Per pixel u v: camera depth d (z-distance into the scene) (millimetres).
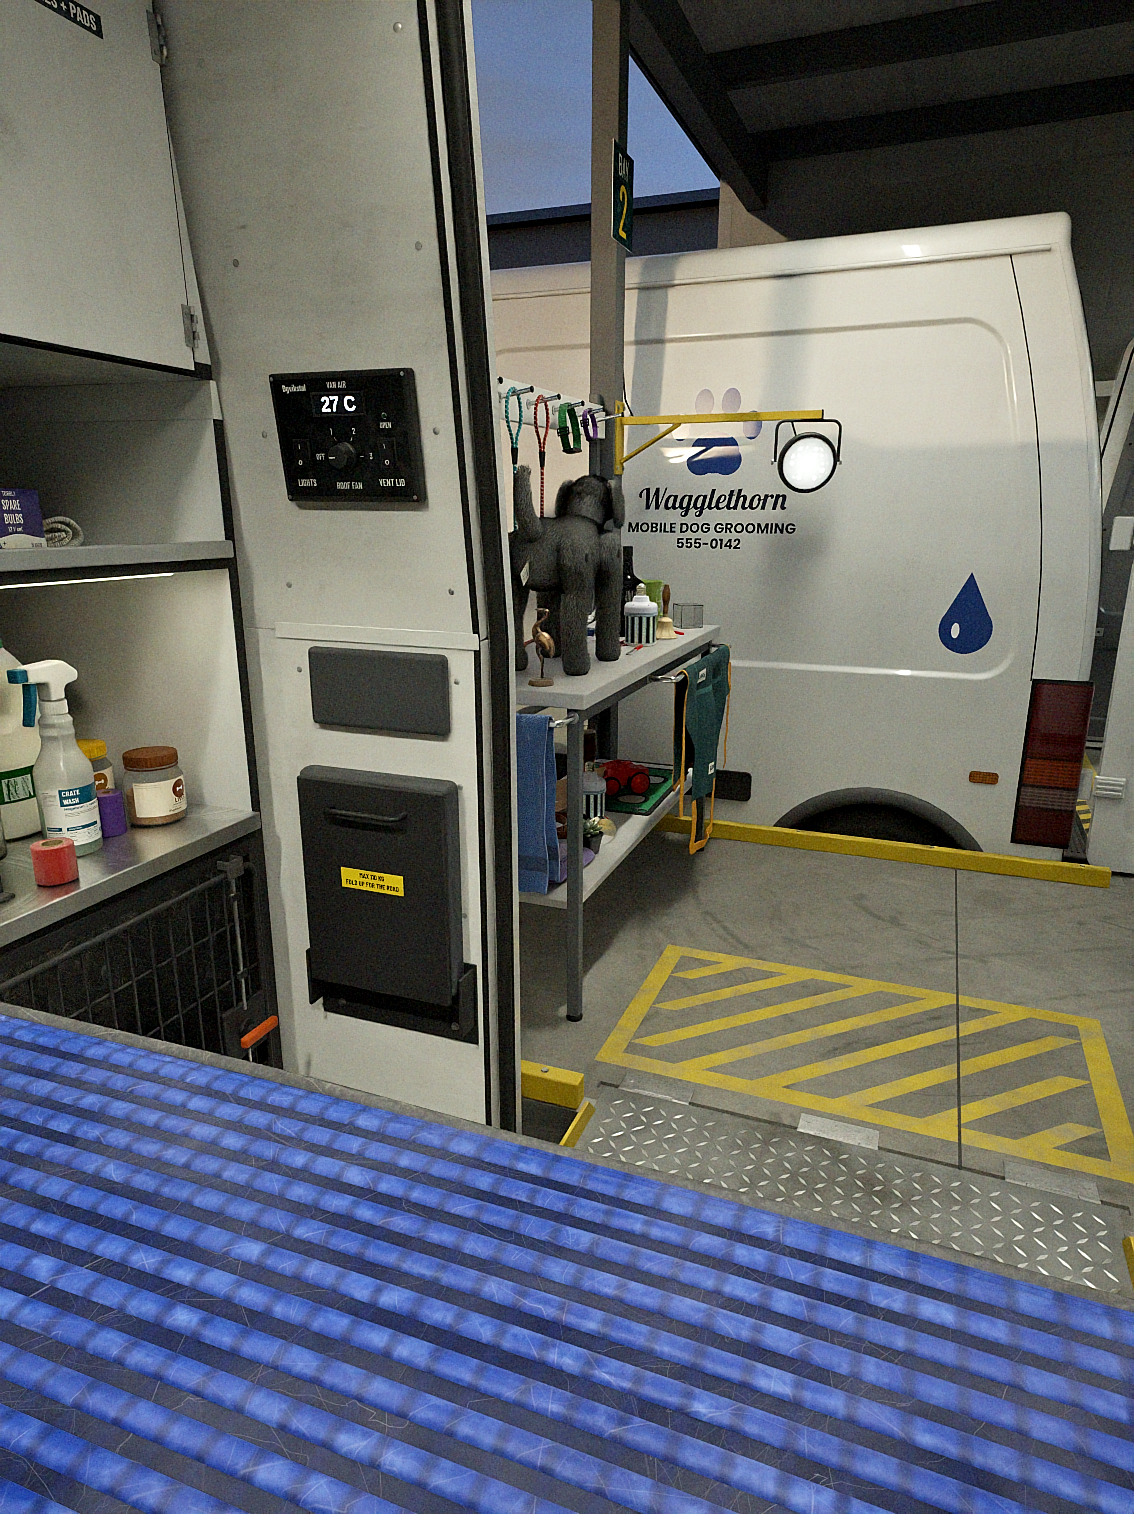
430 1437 188
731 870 3177
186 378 1305
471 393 1226
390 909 1443
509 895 1457
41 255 1055
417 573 1332
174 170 1232
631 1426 189
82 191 1095
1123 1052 2139
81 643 1527
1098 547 2914
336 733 1466
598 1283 223
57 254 1073
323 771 1442
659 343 3307
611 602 2377
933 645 3146
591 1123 1865
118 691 1525
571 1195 251
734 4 3554
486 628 1353
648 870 3174
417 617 1359
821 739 3345
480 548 1312
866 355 3077
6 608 1566
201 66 1181
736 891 3004
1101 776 3092
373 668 1386
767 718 3396
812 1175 1726
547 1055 2106
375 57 1105
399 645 1386
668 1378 199
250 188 1216
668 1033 2194
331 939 1501
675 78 3438
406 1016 1552
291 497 1335
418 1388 198
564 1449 185
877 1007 2315
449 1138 272
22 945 1130
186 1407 195
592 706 2128
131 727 1534
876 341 3062
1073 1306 219
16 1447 187
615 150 2889
